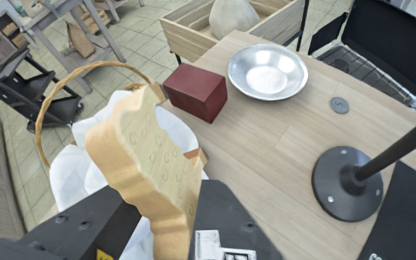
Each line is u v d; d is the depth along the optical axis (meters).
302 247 0.177
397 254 0.144
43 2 1.073
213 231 0.072
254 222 0.076
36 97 1.201
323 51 1.534
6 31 2.881
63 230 0.067
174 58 1.818
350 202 0.176
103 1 2.662
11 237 0.958
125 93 0.204
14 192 1.405
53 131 1.677
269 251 0.060
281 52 0.301
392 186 0.180
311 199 0.200
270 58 0.311
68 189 0.202
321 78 0.281
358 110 0.241
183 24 0.853
